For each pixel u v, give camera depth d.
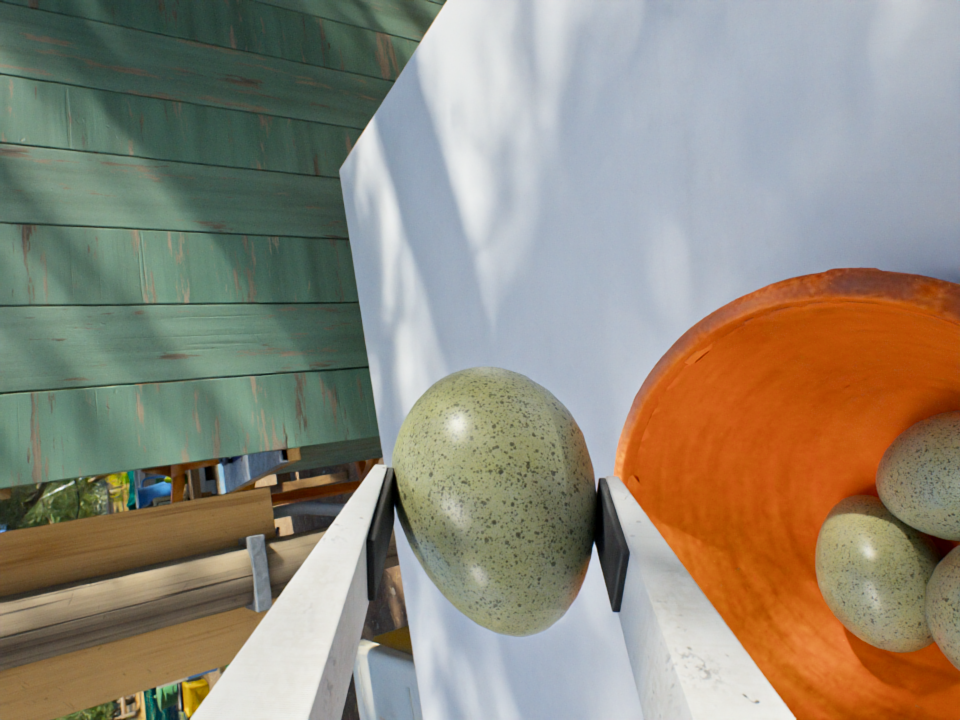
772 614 0.350
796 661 0.332
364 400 1.071
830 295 0.257
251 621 0.974
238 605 0.911
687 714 0.101
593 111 0.525
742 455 0.367
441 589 0.159
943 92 0.313
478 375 0.174
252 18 1.168
